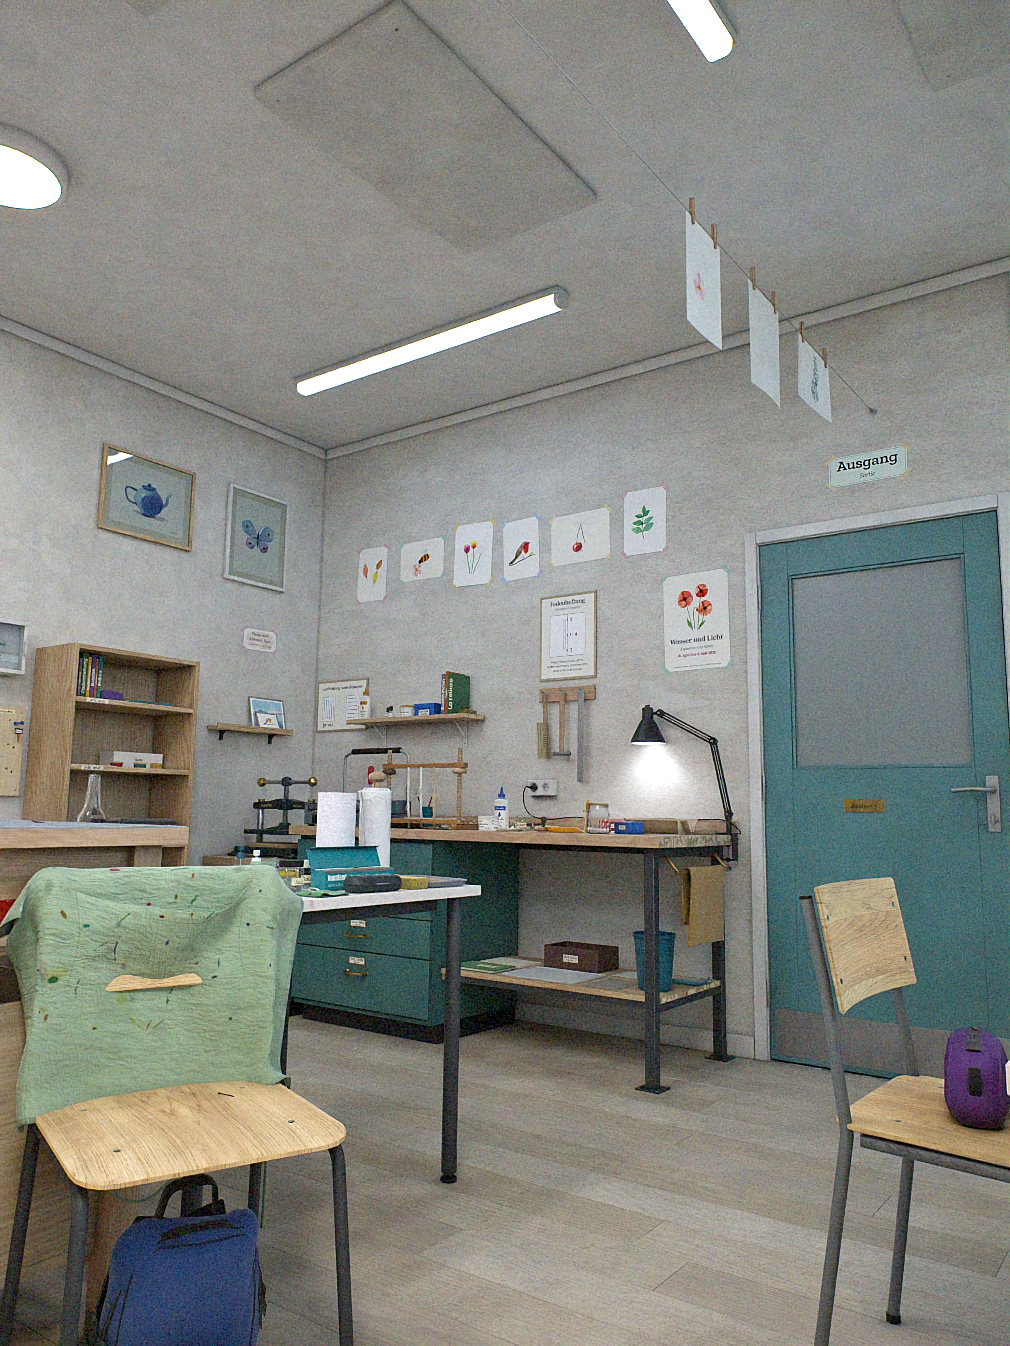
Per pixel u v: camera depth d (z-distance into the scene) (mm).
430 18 2607
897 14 2570
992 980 3417
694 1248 2160
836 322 4039
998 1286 2007
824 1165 2688
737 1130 2975
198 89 2878
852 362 3979
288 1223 2257
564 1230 2243
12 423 4253
